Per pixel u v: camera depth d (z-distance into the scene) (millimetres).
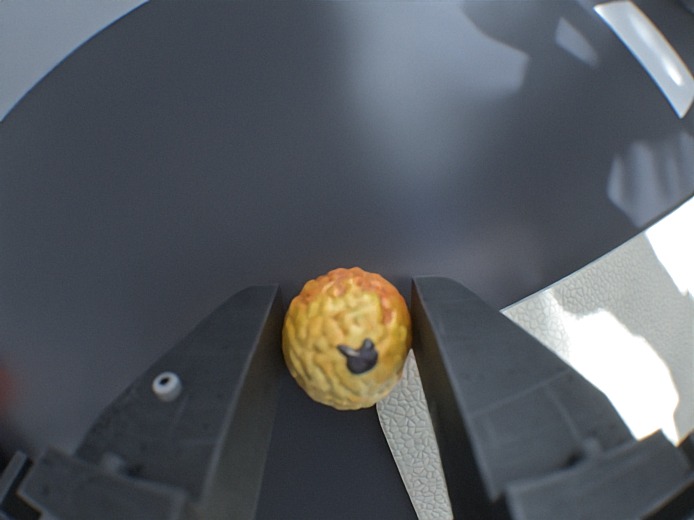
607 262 114
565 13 136
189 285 119
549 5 136
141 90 130
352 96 127
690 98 130
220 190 123
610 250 119
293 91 127
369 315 78
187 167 124
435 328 71
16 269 121
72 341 117
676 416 104
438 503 105
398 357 80
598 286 113
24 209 125
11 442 108
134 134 127
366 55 129
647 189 122
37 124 131
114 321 118
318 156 124
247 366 62
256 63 129
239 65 129
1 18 61
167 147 125
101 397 114
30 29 90
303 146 124
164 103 128
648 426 105
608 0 141
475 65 129
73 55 137
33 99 134
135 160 125
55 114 131
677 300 112
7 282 120
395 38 130
